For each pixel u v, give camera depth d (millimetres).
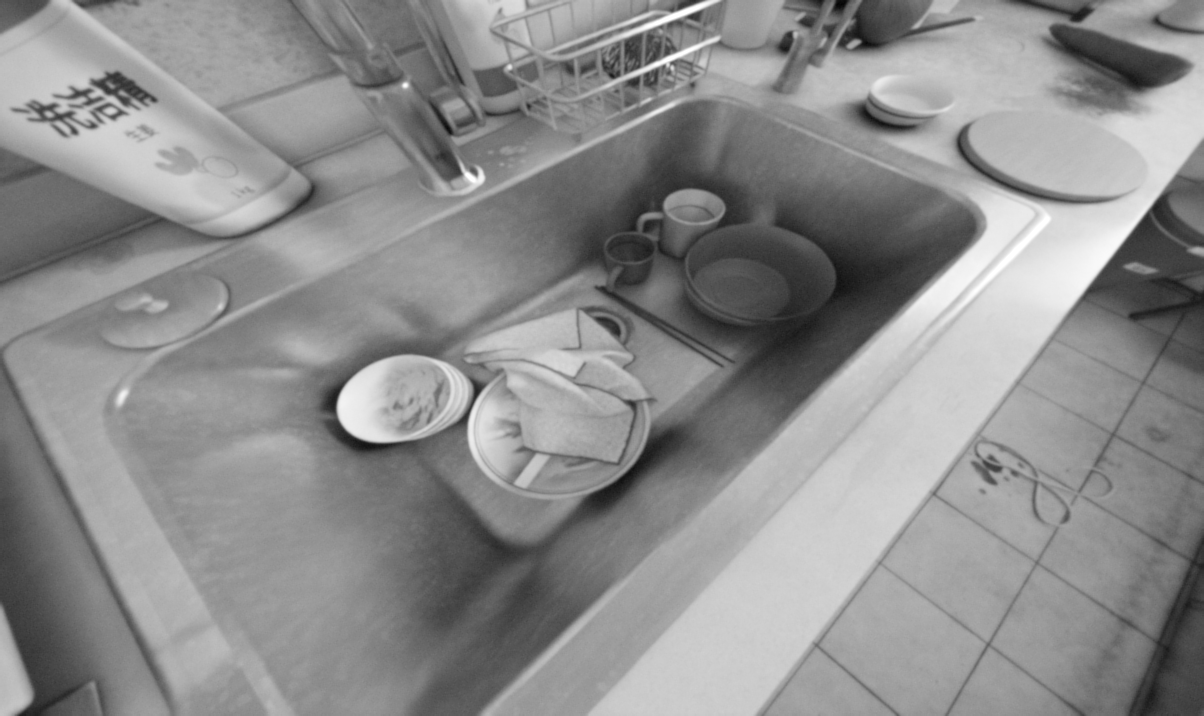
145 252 234
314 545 198
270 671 140
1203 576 782
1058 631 742
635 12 356
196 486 183
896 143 293
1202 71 349
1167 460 903
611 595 149
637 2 348
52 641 142
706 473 195
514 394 366
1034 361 1030
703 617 148
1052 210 259
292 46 230
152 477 173
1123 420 950
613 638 142
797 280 407
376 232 241
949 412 189
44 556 156
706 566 153
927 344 204
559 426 335
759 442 183
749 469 173
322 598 177
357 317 275
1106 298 1132
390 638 182
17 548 157
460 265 304
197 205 209
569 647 141
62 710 131
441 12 228
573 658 140
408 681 165
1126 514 845
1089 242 245
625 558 168
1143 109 318
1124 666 717
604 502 301
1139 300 1129
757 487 169
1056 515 843
